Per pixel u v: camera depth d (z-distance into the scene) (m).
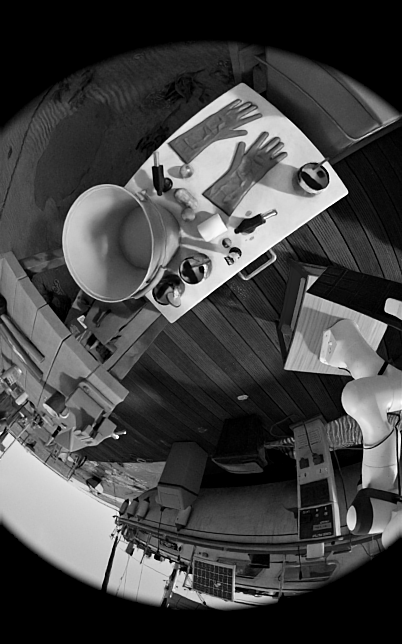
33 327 0.455
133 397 1.918
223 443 1.489
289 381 1.386
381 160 0.553
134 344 0.665
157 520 1.935
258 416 1.649
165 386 1.704
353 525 0.201
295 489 1.236
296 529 1.015
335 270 0.276
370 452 0.316
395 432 0.290
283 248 0.971
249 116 0.333
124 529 2.370
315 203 0.427
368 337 0.641
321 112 0.271
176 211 0.521
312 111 0.294
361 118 0.184
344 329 0.605
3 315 0.430
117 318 0.914
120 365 0.572
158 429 2.151
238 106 0.320
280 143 0.358
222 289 1.162
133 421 2.206
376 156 0.553
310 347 0.724
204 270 0.489
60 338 0.429
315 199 0.421
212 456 1.397
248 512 1.475
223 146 0.401
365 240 0.818
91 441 0.429
